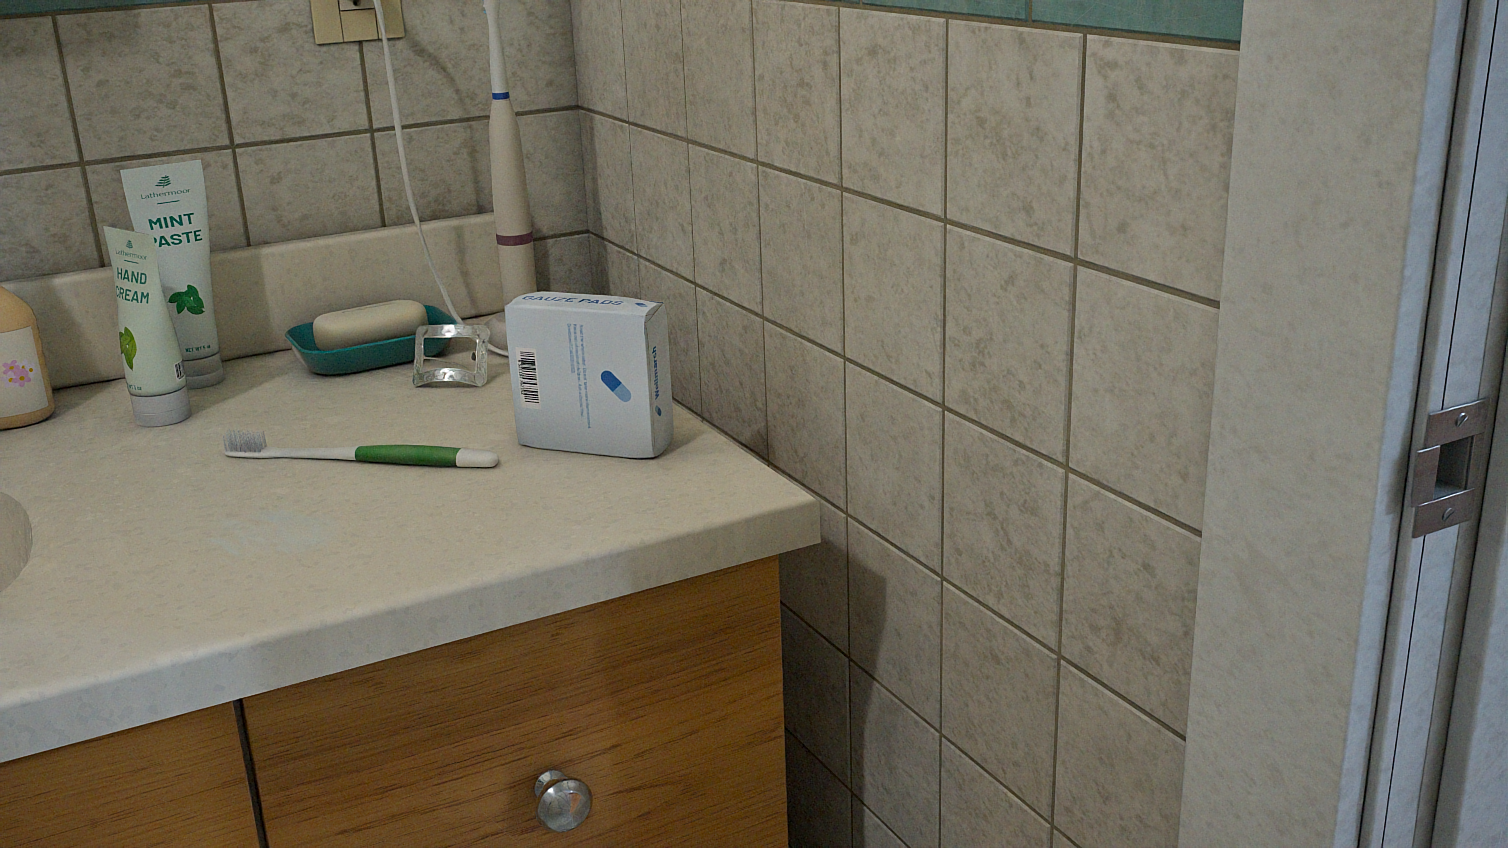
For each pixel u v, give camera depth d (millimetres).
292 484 903
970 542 829
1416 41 495
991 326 770
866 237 865
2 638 729
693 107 1040
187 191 1059
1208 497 628
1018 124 717
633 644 850
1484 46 495
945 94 768
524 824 852
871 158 843
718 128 1011
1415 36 494
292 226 1159
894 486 893
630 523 828
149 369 996
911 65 788
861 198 863
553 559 788
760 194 975
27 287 1065
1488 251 528
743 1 943
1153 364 664
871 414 901
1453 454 565
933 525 861
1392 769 599
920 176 802
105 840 736
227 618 739
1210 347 630
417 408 1025
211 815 759
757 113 956
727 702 895
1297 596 593
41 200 1070
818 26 866
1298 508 584
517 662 817
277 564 797
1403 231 514
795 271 952
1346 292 541
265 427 1002
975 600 839
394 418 1008
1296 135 548
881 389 884
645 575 813
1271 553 602
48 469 944
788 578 1054
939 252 800
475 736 819
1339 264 542
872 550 934
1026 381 752
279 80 1122
